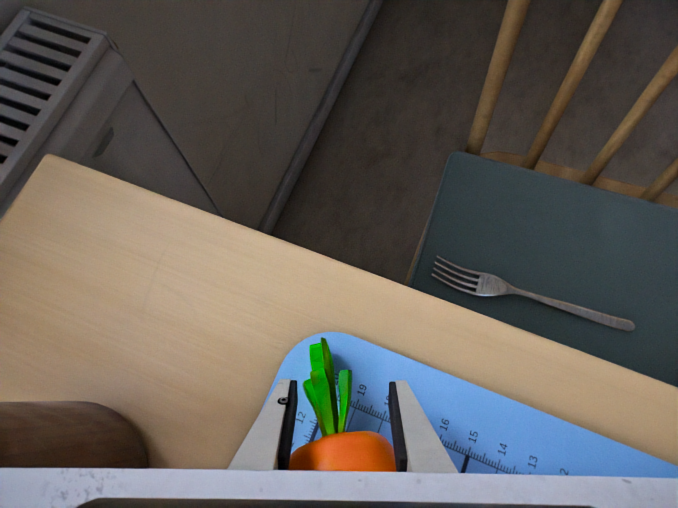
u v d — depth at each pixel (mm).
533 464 158
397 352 175
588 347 455
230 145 708
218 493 80
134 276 189
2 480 83
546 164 548
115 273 190
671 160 1012
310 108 989
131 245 194
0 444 107
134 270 190
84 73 291
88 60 290
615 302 468
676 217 494
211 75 594
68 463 124
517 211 504
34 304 187
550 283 477
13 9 333
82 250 194
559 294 473
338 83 1072
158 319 183
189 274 188
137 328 182
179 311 184
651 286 472
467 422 163
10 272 192
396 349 175
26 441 114
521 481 83
